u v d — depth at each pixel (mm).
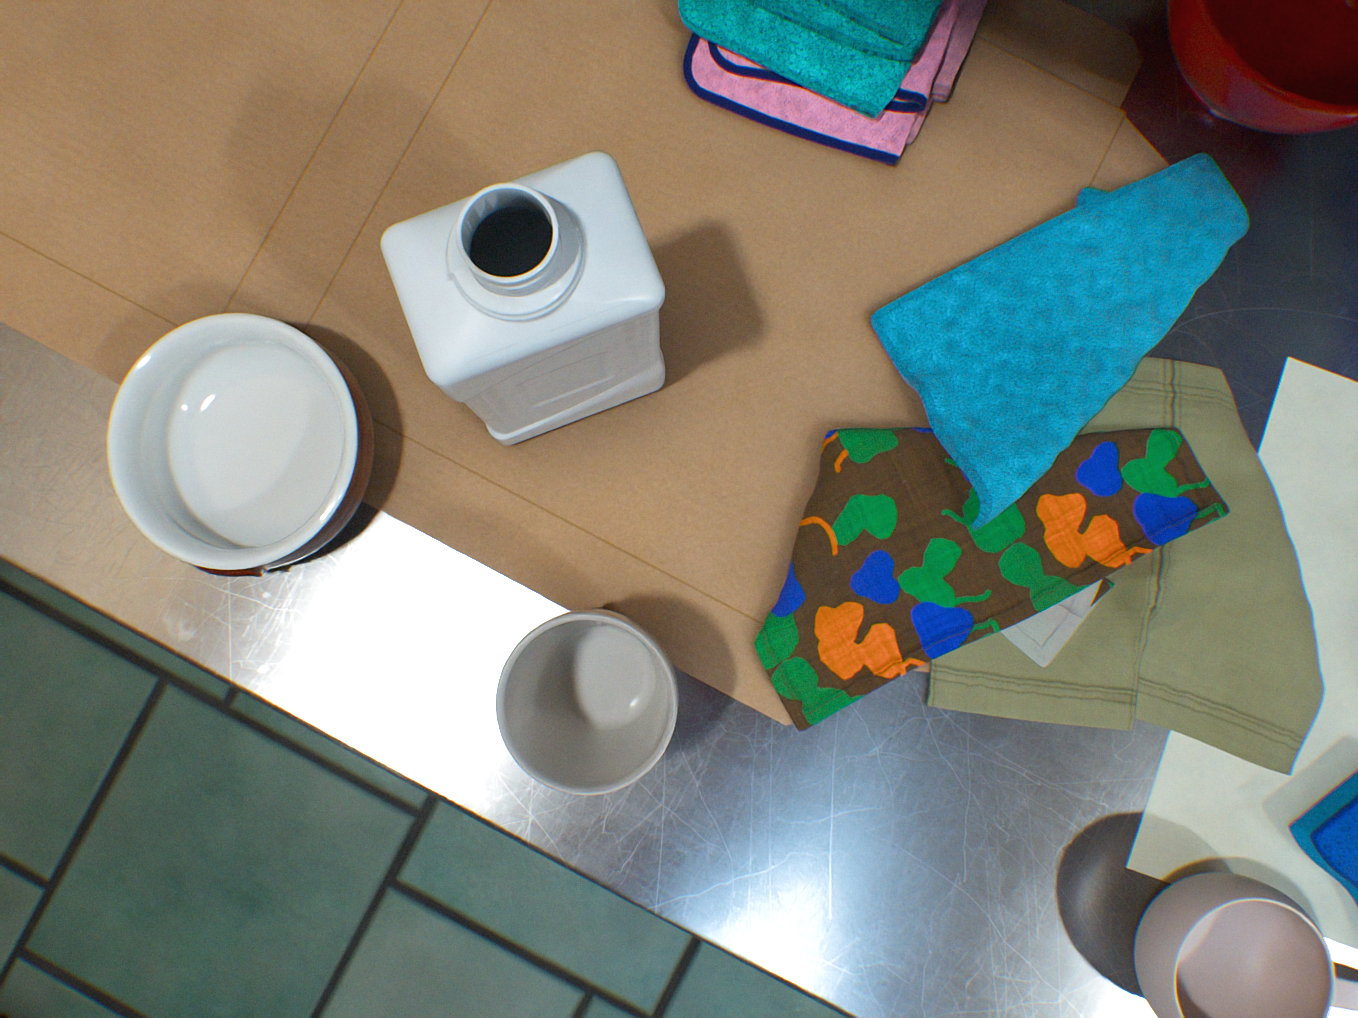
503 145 585
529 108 587
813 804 561
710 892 558
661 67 589
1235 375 579
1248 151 589
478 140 586
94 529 572
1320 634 568
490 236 446
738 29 567
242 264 580
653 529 569
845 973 555
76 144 585
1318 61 571
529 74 589
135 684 1457
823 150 585
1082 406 551
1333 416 577
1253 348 580
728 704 565
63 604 1465
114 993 1425
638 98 588
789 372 576
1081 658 564
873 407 574
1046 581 554
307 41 590
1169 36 548
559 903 1436
